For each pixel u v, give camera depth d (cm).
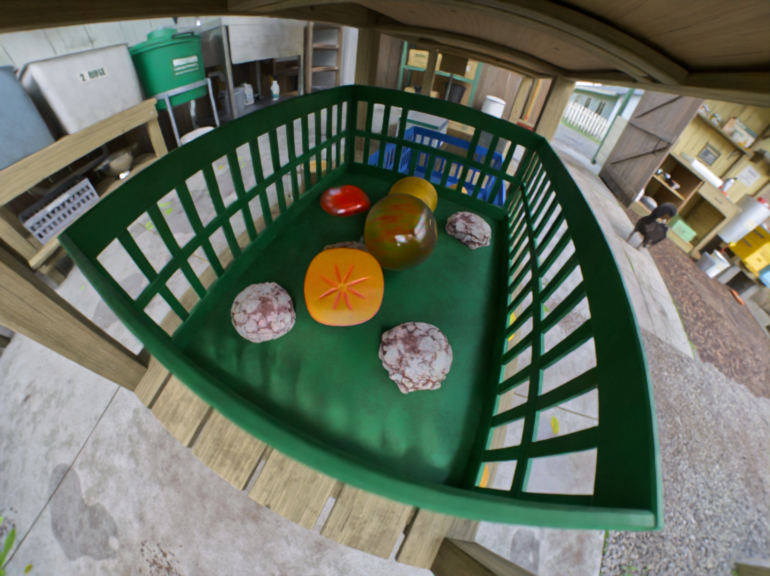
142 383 31.0
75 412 36.2
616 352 7.7
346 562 33.5
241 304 21.7
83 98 41.2
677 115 95.0
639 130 146.1
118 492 29.6
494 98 209.2
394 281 28.2
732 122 82.8
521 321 20.1
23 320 11.1
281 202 28.6
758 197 92.4
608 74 21.3
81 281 62.3
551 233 18.7
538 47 29.7
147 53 54.5
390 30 48.5
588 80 29.4
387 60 236.7
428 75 126.3
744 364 74.8
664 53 8.7
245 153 131.5
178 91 77.8
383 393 20.8
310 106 24.2
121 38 54.1
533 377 14.4
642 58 9.8
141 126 101.3
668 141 108.0
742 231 113.0
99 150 81.4
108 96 49.8
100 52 36.9
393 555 35.3
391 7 28.1
